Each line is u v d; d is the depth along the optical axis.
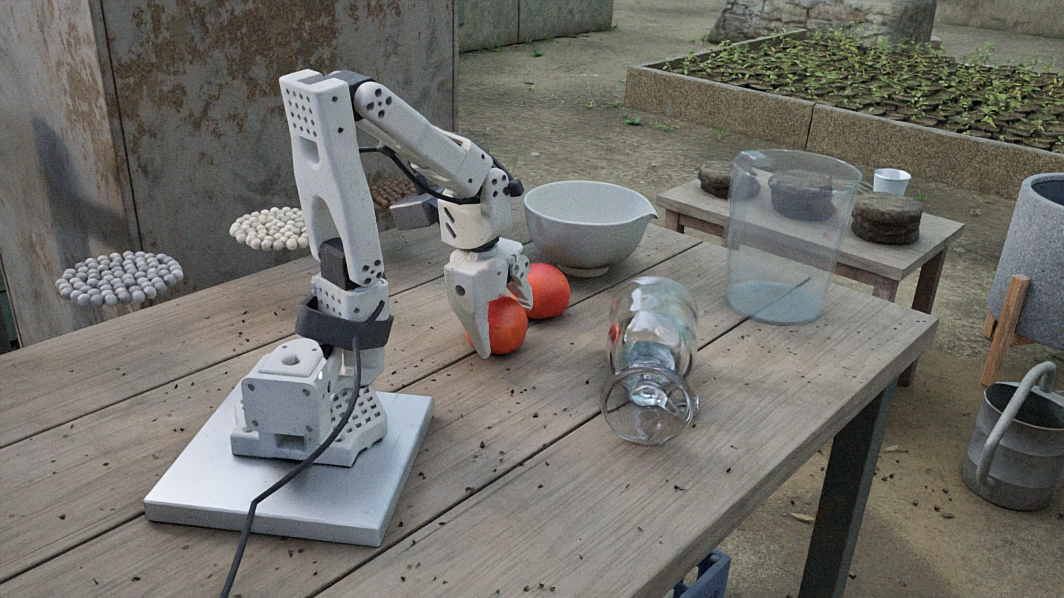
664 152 4.224
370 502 0.581
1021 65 5.108
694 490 0.635
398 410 0.679
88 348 0.777
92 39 0.887
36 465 0.628
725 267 0.996
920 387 2.359
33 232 1.177
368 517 0.568
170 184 0.992
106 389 0.720
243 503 0.575
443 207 0.724
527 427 0.697
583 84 5.460
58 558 0.548
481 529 0.588
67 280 0.727
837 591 1.034
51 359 0.758
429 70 1.225
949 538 1.816
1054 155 3.626
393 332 0.827
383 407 0.682
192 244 1.036
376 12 1.127
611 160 4.078
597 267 0.926
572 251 0.906
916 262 1.965
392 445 0.638
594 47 6.584
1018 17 7.994
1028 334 2.267
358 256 0.605
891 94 4.585
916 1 6.220
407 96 1.210
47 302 1.226
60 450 0.645
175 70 0.954
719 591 1.060
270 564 0.551
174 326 0.819
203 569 0.545
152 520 0.580
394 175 1.238
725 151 4.286
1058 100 4.347
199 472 0.601
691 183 2.372
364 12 1.113
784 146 4.363
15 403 0.696
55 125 1.017
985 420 1.905
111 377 0.736
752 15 6.677
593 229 0.887
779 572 1.710
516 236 1.052
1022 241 2.253
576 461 0.660
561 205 1.004
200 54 0.970
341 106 0.563
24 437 0.659
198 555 0.555
